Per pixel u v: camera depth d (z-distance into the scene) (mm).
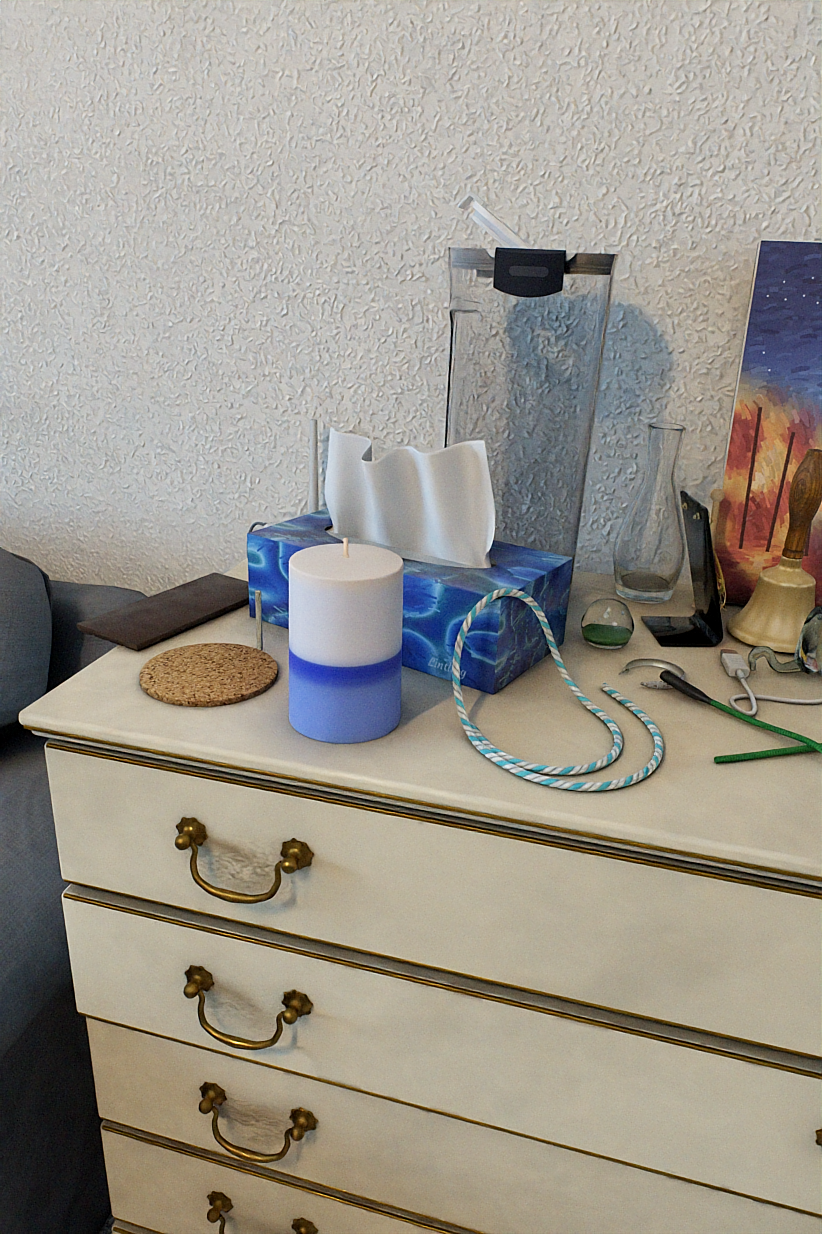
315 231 909
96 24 895
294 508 1024
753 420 817
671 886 530
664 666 719
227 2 856
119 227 963
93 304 1002
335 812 578
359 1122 683
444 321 906
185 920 648
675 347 856
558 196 838
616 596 865
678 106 787
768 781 568
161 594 806
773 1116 565
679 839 512
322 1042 650
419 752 585
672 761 587
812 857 497
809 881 504
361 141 867
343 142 872
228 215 927
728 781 567
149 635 722
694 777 569
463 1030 610
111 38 896
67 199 967
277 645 731
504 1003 591
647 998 563
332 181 887
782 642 749
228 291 955
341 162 879
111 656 700
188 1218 785
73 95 926
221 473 1033
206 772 598
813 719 648
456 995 600
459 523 703
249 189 912
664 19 767
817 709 662
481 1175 667
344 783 560
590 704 645
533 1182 655
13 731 1026
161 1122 748
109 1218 1106
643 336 861
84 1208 1039
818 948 518
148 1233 814
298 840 594
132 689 651
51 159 957
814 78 754
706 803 543
